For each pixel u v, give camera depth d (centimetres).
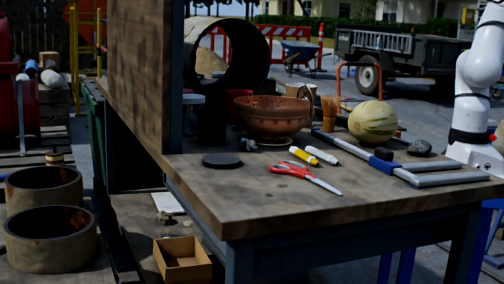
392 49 766.9
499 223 252.6
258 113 121.6
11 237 139.1
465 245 112.2
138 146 263.6
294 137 137.2
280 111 120.9
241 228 81.3
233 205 86.6
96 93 267.2
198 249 182.4
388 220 100.2
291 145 128.6
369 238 106.9
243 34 178.7
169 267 179.2
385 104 130.0
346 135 142.8
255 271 97.1
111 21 176.9
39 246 137.5
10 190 166.6
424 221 104.7
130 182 268.5
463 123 147.2
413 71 767.5
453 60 736.8
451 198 99.8
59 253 140.1
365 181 102.8
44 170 189.7
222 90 180.1
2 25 241.0
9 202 168.8
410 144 136.2
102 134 253.7
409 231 111.5
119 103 168.2
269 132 123.8
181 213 228.0
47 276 139.4
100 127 252.5
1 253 150.0
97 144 275.6
